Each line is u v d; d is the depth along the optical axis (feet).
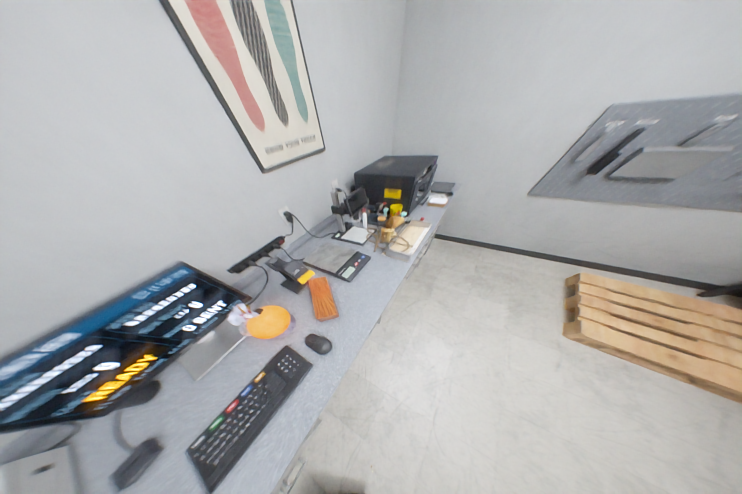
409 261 2.826
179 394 1.795
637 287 4.242
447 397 3.451
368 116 3.537
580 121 3.159
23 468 1.328
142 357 1.485
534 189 4.252
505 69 3.073
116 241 1.518
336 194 2.796
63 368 1.153
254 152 2.058
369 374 3.897
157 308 1.442
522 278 5.273
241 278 2.752
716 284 4.185
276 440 1.456
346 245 3.345
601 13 2.360
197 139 1.644
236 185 2.102
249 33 1.576
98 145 1.242
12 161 1.038
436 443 3.020
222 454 1.394
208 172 1.825
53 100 1.054
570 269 5.309
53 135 1.100
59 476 1.384
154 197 1.586
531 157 3.851
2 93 0.942
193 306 1.663
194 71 1.446
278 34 1.747
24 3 0.894
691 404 3.007
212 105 1.623
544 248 5.413
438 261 6.202
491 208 5.157
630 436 2.829
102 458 1.501
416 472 2.815
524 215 4.896
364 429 3.254
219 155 1.836
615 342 3.466
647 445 2.744
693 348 3.253
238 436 1.462
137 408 1.747
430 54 3.321
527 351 3.867
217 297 1.822
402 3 2.931
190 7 1.268
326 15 2.067
